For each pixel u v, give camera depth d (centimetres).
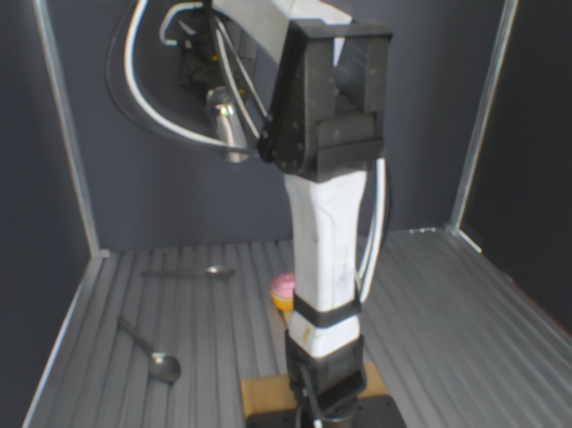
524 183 80.5
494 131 88.0
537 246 78.2
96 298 75.8
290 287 72.9
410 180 95.2
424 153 92.6
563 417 57.5
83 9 67.7
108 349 65.3
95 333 68.2
